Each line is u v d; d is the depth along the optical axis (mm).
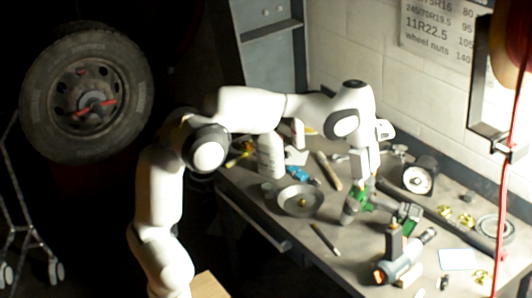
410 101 2172
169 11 3246
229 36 2356
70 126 3002
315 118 1583
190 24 2998
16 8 6003
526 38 1207
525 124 1761
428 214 1871
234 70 2460
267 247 3095
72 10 5839
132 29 4446
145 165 1347
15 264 3067
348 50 2371
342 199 2001
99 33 2833
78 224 3353
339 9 2324
